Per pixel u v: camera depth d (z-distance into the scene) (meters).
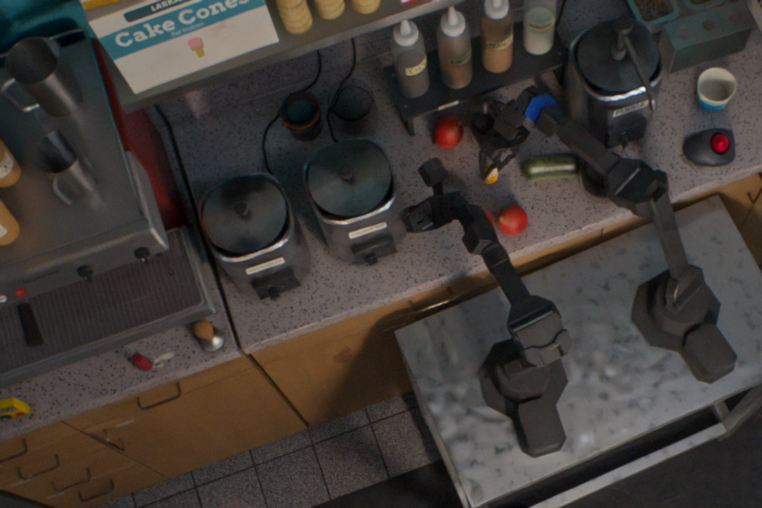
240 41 1.686
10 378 1.980
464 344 2.167
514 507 2.877
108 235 1.702
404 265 2.105
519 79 2.116
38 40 1.675
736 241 2.213
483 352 2.161
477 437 2.111
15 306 2.014
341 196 1.911
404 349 2.168
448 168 2.162
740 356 2.142
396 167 2.167
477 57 2.132
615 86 1.961
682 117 2.179
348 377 2.556
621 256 2.211
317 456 2.940
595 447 2.098
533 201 2.136
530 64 2.124
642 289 2.179
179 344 2.072
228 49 1.693
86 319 2.002
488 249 1.768
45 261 1.692
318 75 2.211
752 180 2.272
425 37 2.240
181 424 2.434
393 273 2.101
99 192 1.720
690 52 2.218
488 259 1.766
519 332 1.695
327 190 1.916
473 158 2.167
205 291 2.012
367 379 2.628
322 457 2.936
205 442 2.636
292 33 1.726
